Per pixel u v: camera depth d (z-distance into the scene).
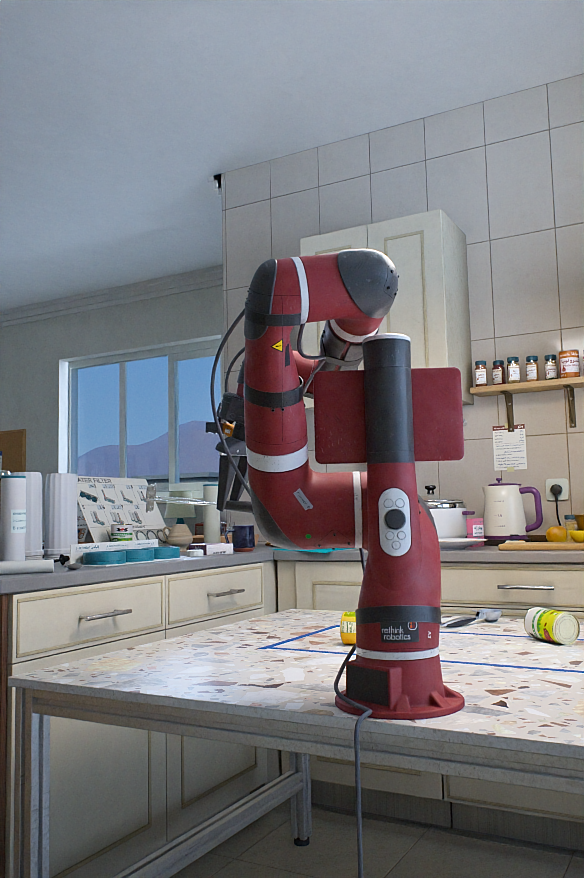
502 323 3.084
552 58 2.901
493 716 1.179
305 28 2.687
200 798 2.351
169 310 5.495
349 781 2.632
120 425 5.807
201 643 1.913
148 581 2.210
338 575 2.709
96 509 2.748
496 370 3.007
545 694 1.310
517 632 1.969
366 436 1.313
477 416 3.104
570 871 2.216
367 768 2.605
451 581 2.514
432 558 1.282
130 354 5.769
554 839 2.376
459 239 3.090
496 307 3.100
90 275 5.369
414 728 1.138
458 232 3.084
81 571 1.985
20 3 2.522
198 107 3.191
